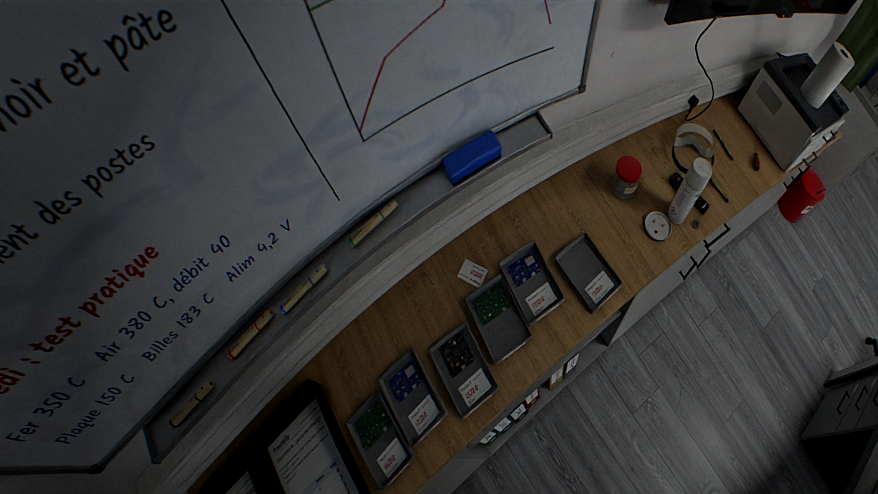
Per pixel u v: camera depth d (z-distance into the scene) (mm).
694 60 1046
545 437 1532
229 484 416
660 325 1897
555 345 880
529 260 893
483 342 805
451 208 700
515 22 492
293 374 526
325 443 572
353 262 490
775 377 2117
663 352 1867
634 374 1776
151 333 196
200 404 294
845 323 2503
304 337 507
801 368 2219
